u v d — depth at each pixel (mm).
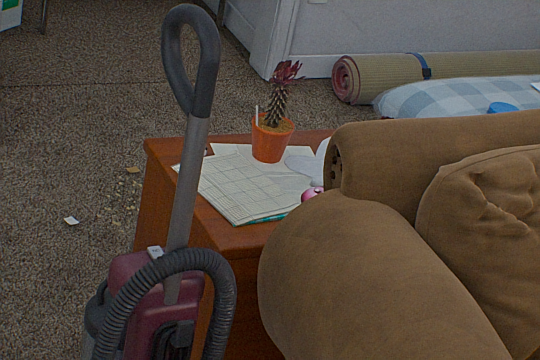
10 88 3939
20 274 3115
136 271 1972
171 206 2625
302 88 4317
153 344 1985
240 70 4343
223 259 1970
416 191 2294
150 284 1908
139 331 1980
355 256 2128
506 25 4648
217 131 3937
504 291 2197
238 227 2480
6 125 3731
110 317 1919
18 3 4275
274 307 2257
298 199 2615
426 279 2072
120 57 4258
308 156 2777
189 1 4781
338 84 4291
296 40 4297
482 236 2176
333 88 4302
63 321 2989
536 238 2201
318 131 2894
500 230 2166
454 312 2030
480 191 2162
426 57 4353
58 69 4098
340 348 2052
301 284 2167
